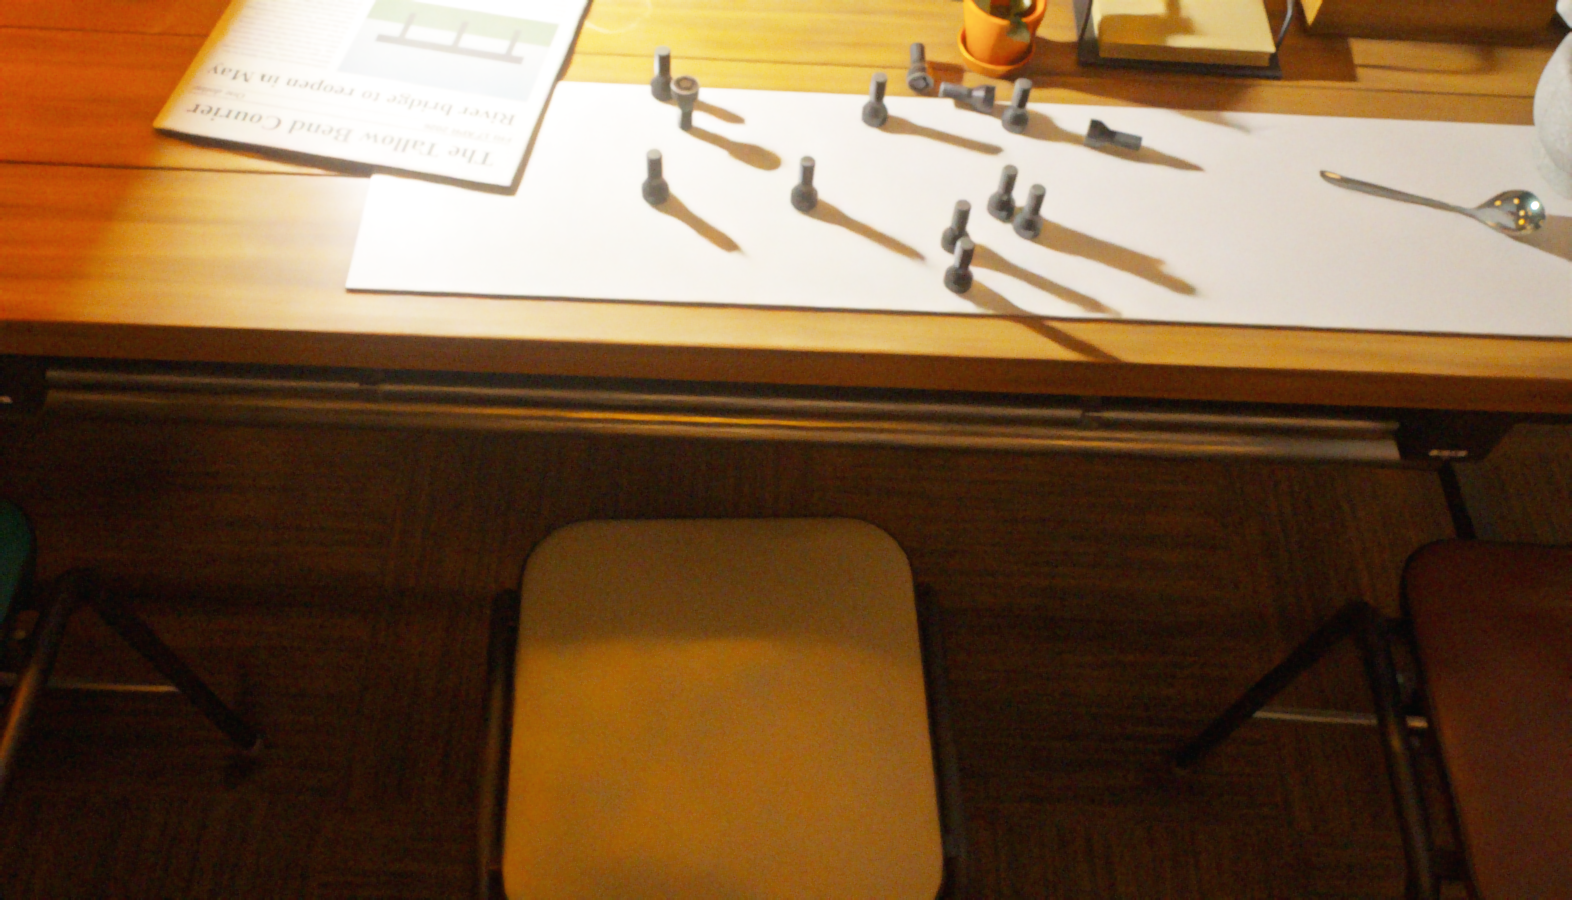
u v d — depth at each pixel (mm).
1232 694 1911
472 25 1222
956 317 1074
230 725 1690
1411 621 1272
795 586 1238
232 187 1112
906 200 1136
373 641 1892
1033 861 1768
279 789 1771
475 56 1199
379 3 1232
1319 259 1123
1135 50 1236
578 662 1190
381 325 1042
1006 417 1171
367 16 1222
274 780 1778
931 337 1062
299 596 1924
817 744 1153
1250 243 1129
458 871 1725
